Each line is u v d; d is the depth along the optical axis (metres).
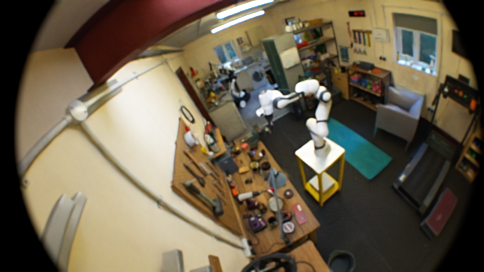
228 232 0.919
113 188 0.321
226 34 4.847
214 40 4.832
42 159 0.130
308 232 1.000
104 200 0.270
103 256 0.172
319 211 1.849
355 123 2.687
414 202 1.201
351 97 3.142
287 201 1.277
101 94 0.389
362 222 1.458
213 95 3.841
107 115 0.419
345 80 3.016
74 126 0.255
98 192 0.263
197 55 4.911
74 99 0.273
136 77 0.757
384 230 1.225
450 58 0.786
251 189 1.521
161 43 1.593
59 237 0.060
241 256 0.840
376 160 1.950
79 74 0.307
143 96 0.772
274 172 1.020
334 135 2.706
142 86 0.805
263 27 5.072
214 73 4.457
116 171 0.365
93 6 0.202
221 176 1.512
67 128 0.228
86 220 0.187
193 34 2.604
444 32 0.683
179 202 0.625
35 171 0.104
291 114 3.718
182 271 0.278
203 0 0.391
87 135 0.298
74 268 0.090
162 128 0.851
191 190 0.753
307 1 2.963
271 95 1.167
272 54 2.993
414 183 1.274
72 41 0.242
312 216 1.085
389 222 1.255
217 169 1.515
